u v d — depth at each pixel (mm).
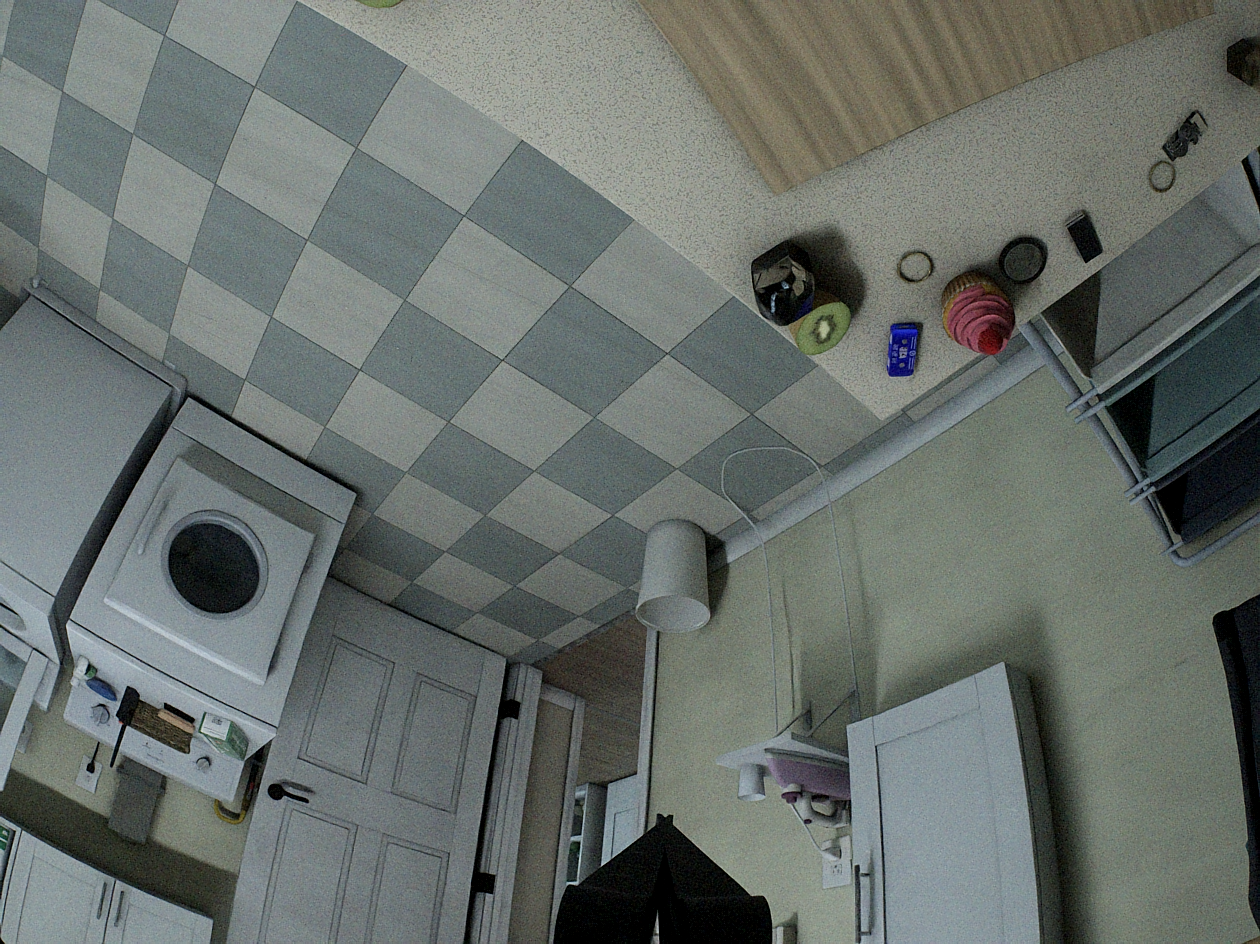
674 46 409
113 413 1724
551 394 1906
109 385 1748
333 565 2661
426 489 2248
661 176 498
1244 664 622
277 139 1348
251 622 1731
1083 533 1296
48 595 1346
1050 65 375
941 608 1533
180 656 1567
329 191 1458
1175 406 897
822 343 563
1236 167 538
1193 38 329
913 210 496
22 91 1125
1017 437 1569
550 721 3204
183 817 1872
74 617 1383
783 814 1581
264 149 1365
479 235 1548
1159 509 1152
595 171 498
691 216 521
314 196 1467
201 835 1882
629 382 1857
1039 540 1388
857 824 1260
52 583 1372
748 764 1451
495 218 1513
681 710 2104
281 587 1851
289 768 2171
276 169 1407
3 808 1365
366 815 2269
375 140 1364
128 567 1533
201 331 1783
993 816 1038
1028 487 1478
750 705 1883
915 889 1074
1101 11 332
